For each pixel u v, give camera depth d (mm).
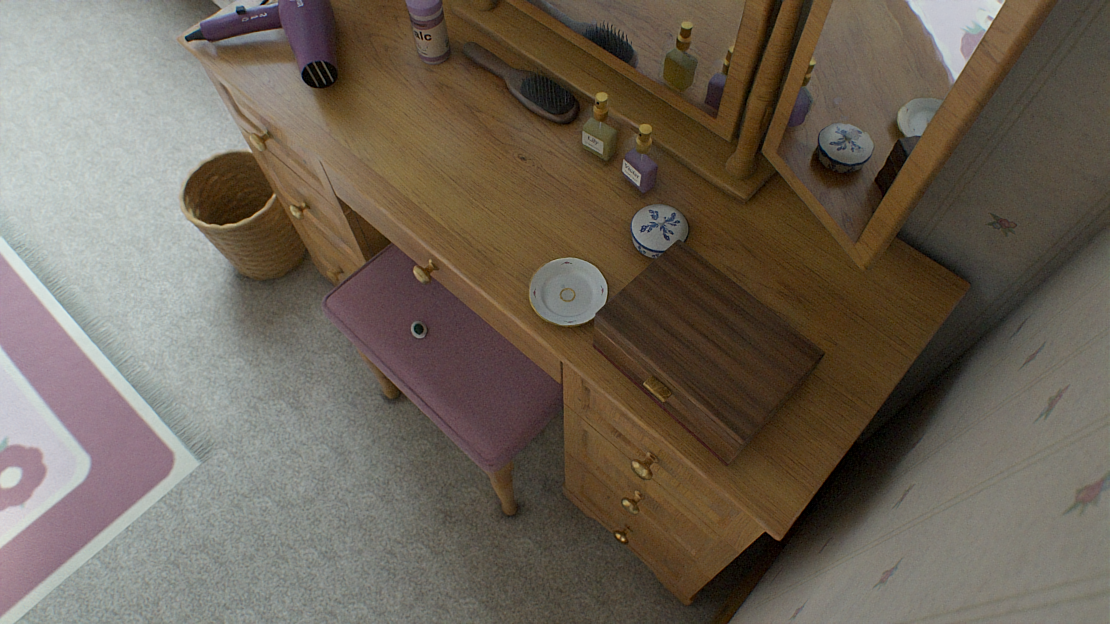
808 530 1246
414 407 1686
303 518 1567
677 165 1067
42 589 1499
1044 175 819
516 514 1567
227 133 2091
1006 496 460
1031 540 376
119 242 1913
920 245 1017
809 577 900
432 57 1156
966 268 987
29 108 2143
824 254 992
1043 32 719
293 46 1110
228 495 1592
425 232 1014
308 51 1088
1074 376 512
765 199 1037
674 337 833
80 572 1517
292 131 1105
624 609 1475
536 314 951
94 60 2236
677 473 951
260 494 1592
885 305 953
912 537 594
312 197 1370
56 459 1628
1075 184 801
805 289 965
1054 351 613
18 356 1751
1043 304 804
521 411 1203
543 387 1226
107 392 1705
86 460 1627
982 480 532
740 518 895
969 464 598
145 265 1878
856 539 803
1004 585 367
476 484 1599
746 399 796
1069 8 689
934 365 1166
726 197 1039
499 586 1498
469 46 1163
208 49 1191
